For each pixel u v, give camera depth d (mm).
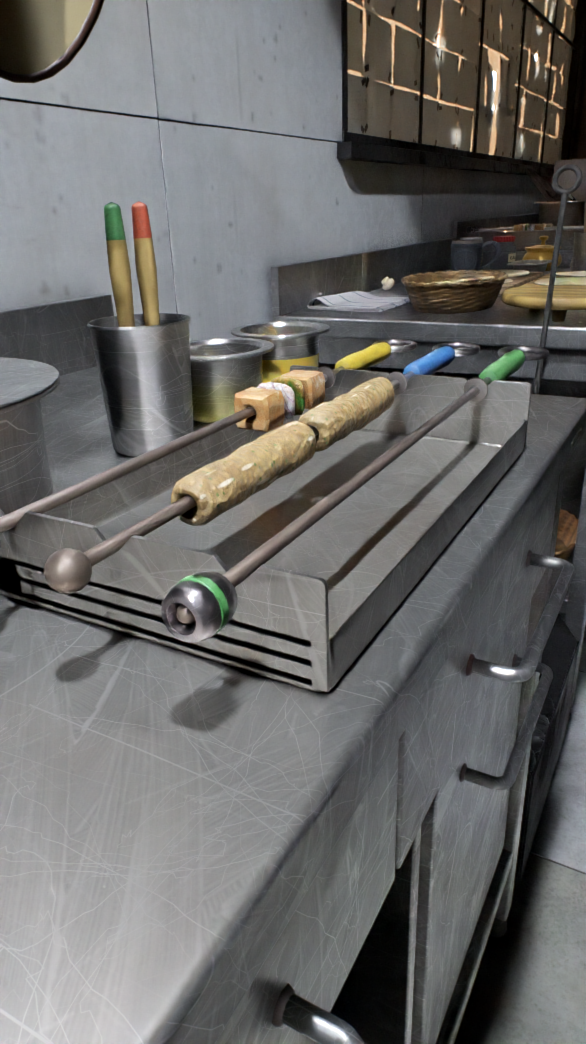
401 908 631
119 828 264
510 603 662
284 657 331
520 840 1149
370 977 689
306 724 313
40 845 258
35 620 403
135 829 263
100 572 374
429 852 618
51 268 1020
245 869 245
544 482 616
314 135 1588
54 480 619
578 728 1553
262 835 258
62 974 213
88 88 1024
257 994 292
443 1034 814
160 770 290
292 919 312
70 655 369
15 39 514
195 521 412
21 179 953
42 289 1012
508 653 785
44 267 1009
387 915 643
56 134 989
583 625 1470
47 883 243
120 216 603
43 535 386
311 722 314
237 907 233
